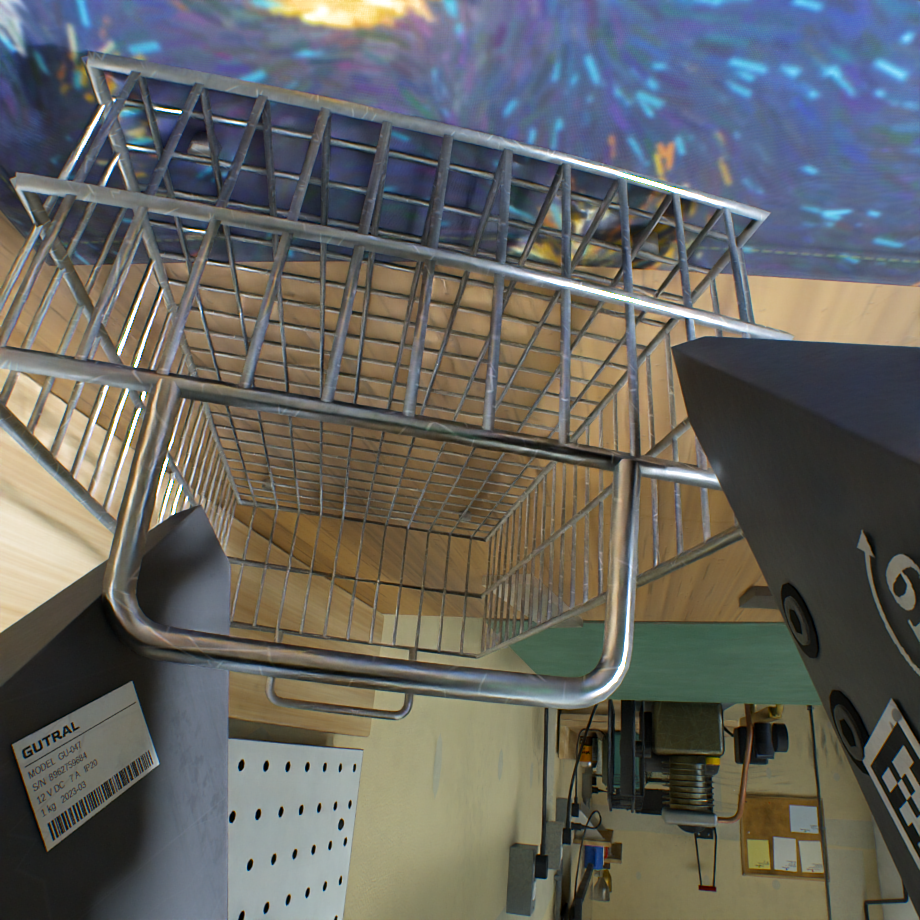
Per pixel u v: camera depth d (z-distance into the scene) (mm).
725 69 93
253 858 318
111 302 118
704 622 531
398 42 94
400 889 591
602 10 87
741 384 61
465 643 866
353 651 463
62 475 108
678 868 3597
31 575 205
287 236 86
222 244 139
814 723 3740
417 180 119
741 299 100
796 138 102
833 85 93
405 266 136
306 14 91
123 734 64
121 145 107
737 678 826
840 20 84
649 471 83
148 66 93
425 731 684
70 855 53
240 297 147
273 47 96
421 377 191
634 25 89
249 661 67
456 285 152
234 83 95
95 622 65
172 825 66
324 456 249
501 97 102
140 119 110
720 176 111
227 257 143
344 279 153
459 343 174
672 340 163
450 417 212
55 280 96
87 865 54
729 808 3665
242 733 356
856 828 3443
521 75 98
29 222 135
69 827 53
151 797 65
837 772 3593
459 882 800
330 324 170
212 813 73
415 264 146
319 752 396
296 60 98
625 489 81
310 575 282
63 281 160
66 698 58
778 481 59
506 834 1122
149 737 67
